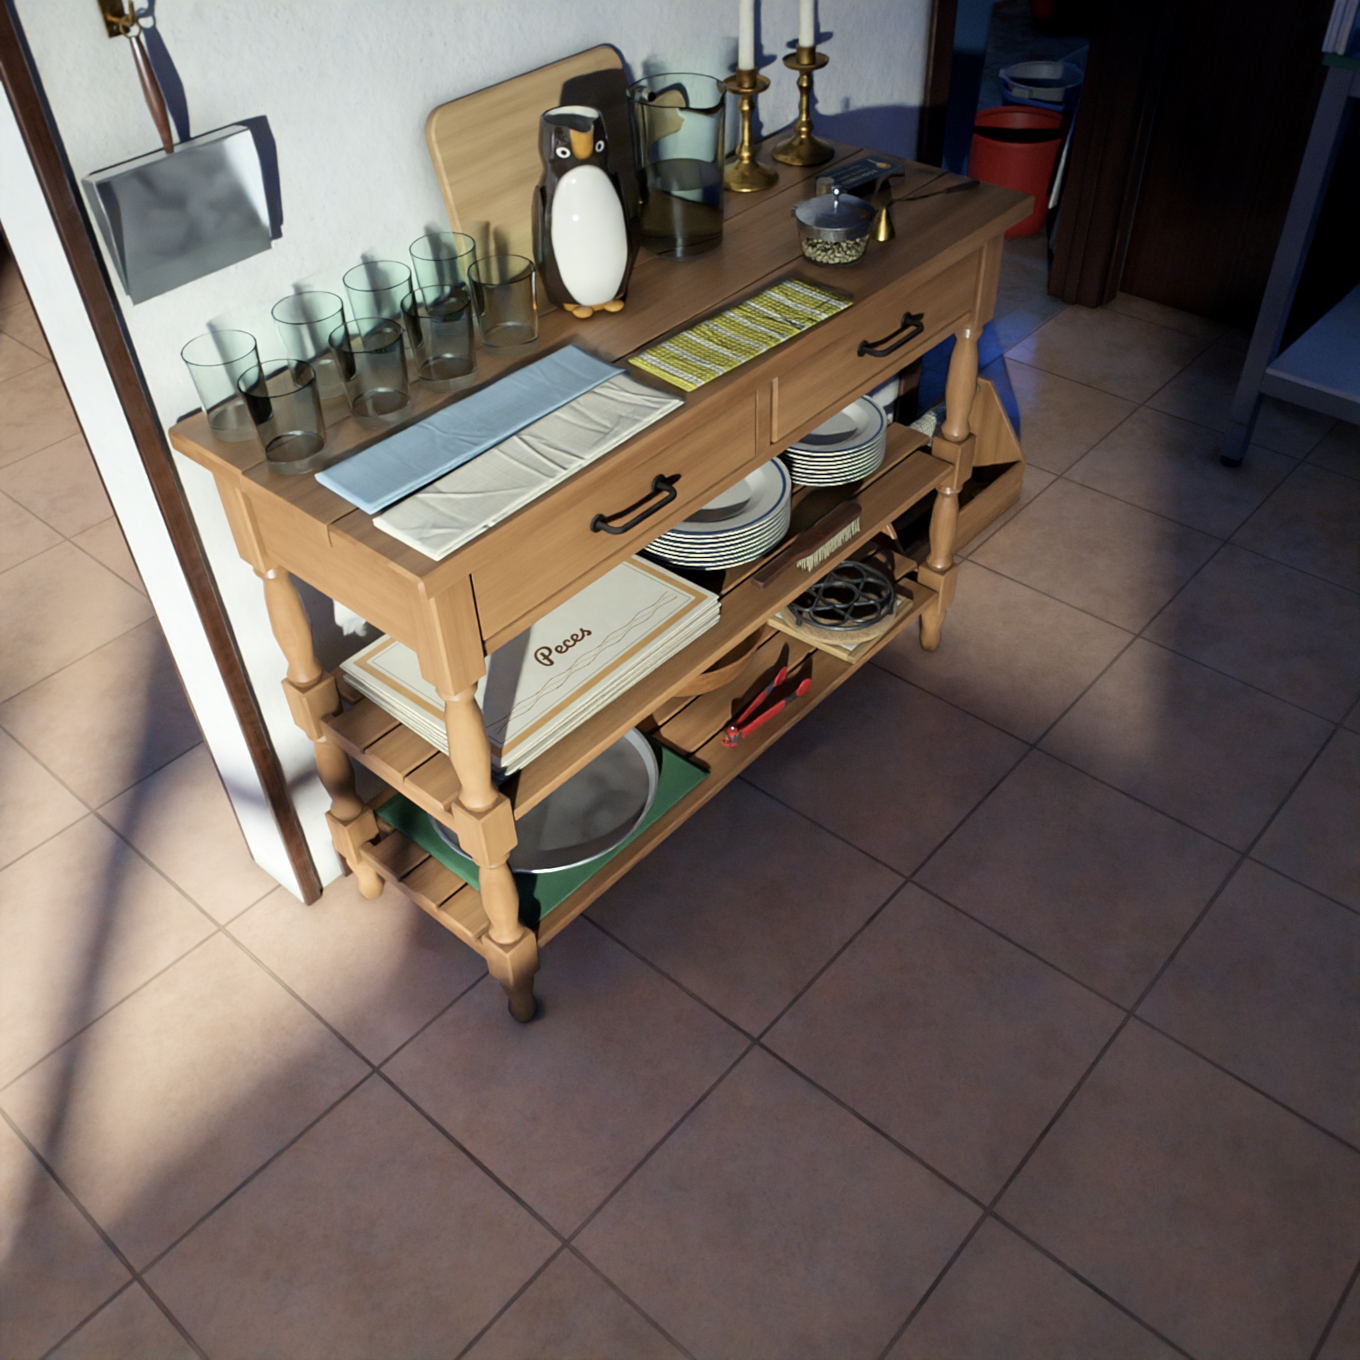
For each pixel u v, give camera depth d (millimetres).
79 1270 1540
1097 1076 1682
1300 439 2746
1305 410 2828
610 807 1835
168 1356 1465
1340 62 2146
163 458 1414
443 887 1752
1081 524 2552
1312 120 2756
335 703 1672
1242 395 2578
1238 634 2301
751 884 1928
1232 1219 1540
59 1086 1720
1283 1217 1540
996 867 1937
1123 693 2200
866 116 2140
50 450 2873
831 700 2211
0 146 1215
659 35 1714
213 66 1283
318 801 1858
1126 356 3022
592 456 1317
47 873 1987
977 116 3482
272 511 1319
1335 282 3257
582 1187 1595
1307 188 2293
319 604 1697
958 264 1747
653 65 1729
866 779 2075
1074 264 3151
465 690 1349
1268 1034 1719
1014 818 2006
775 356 1464
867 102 2125
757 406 1538
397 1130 1658
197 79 1277
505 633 1365
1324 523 2530
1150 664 2251
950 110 2949
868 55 2073
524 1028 1761
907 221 1714
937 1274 1505
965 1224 1546
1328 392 2459
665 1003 1783
